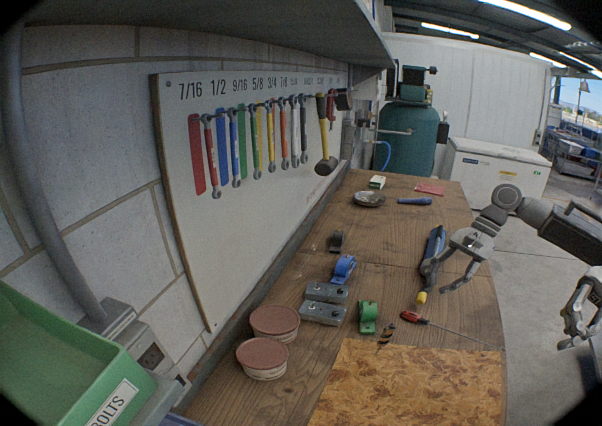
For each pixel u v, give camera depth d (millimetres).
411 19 5446
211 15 270
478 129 3386
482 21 2973
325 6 240
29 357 158
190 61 399
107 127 303
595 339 1133
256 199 725
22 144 184
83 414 95
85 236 307
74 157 272
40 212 217
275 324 716
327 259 1092
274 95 685
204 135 435
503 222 536
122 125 325
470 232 568
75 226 291
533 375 1213
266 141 706
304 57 852
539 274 2144
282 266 1009
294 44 622
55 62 202
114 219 349
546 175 2753
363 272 1021
